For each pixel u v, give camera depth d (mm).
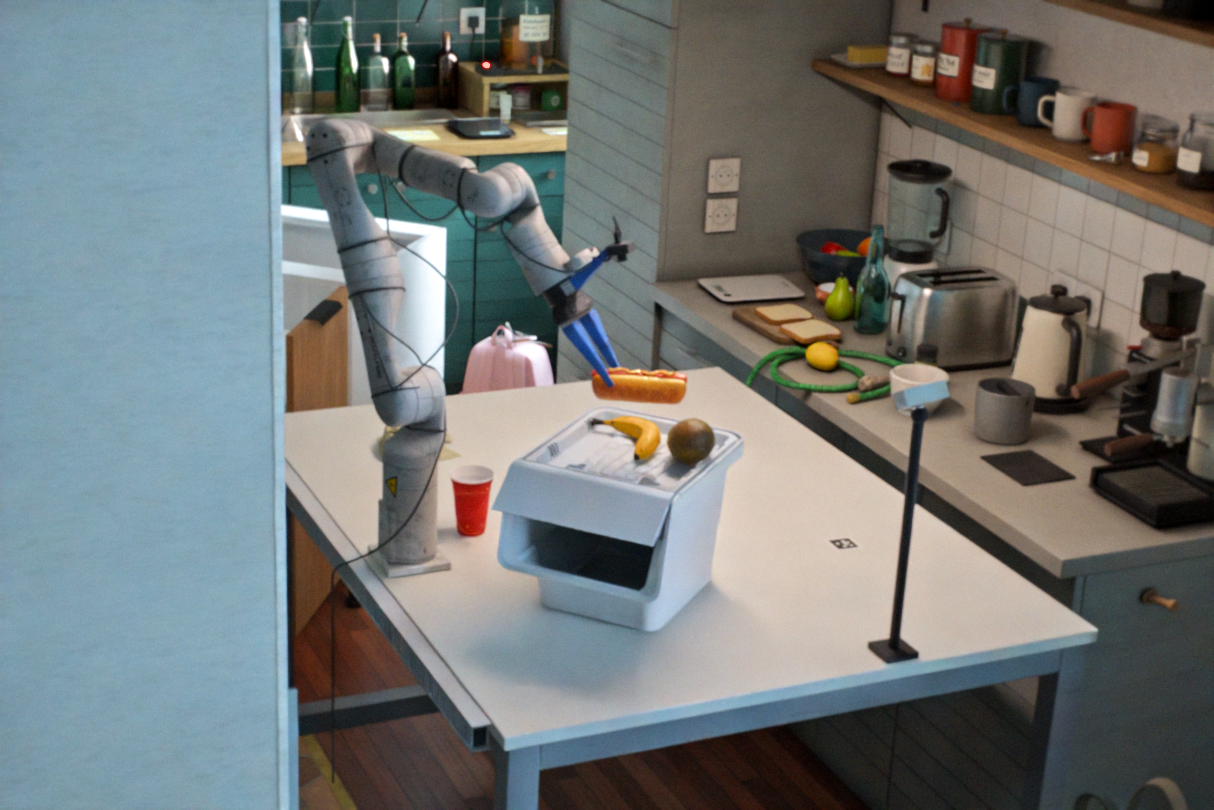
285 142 6128
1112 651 3627
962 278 4416
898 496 3776
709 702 3001
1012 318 4425
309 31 6515
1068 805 3721
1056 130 4146
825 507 3710
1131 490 3708
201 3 1443
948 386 4320
